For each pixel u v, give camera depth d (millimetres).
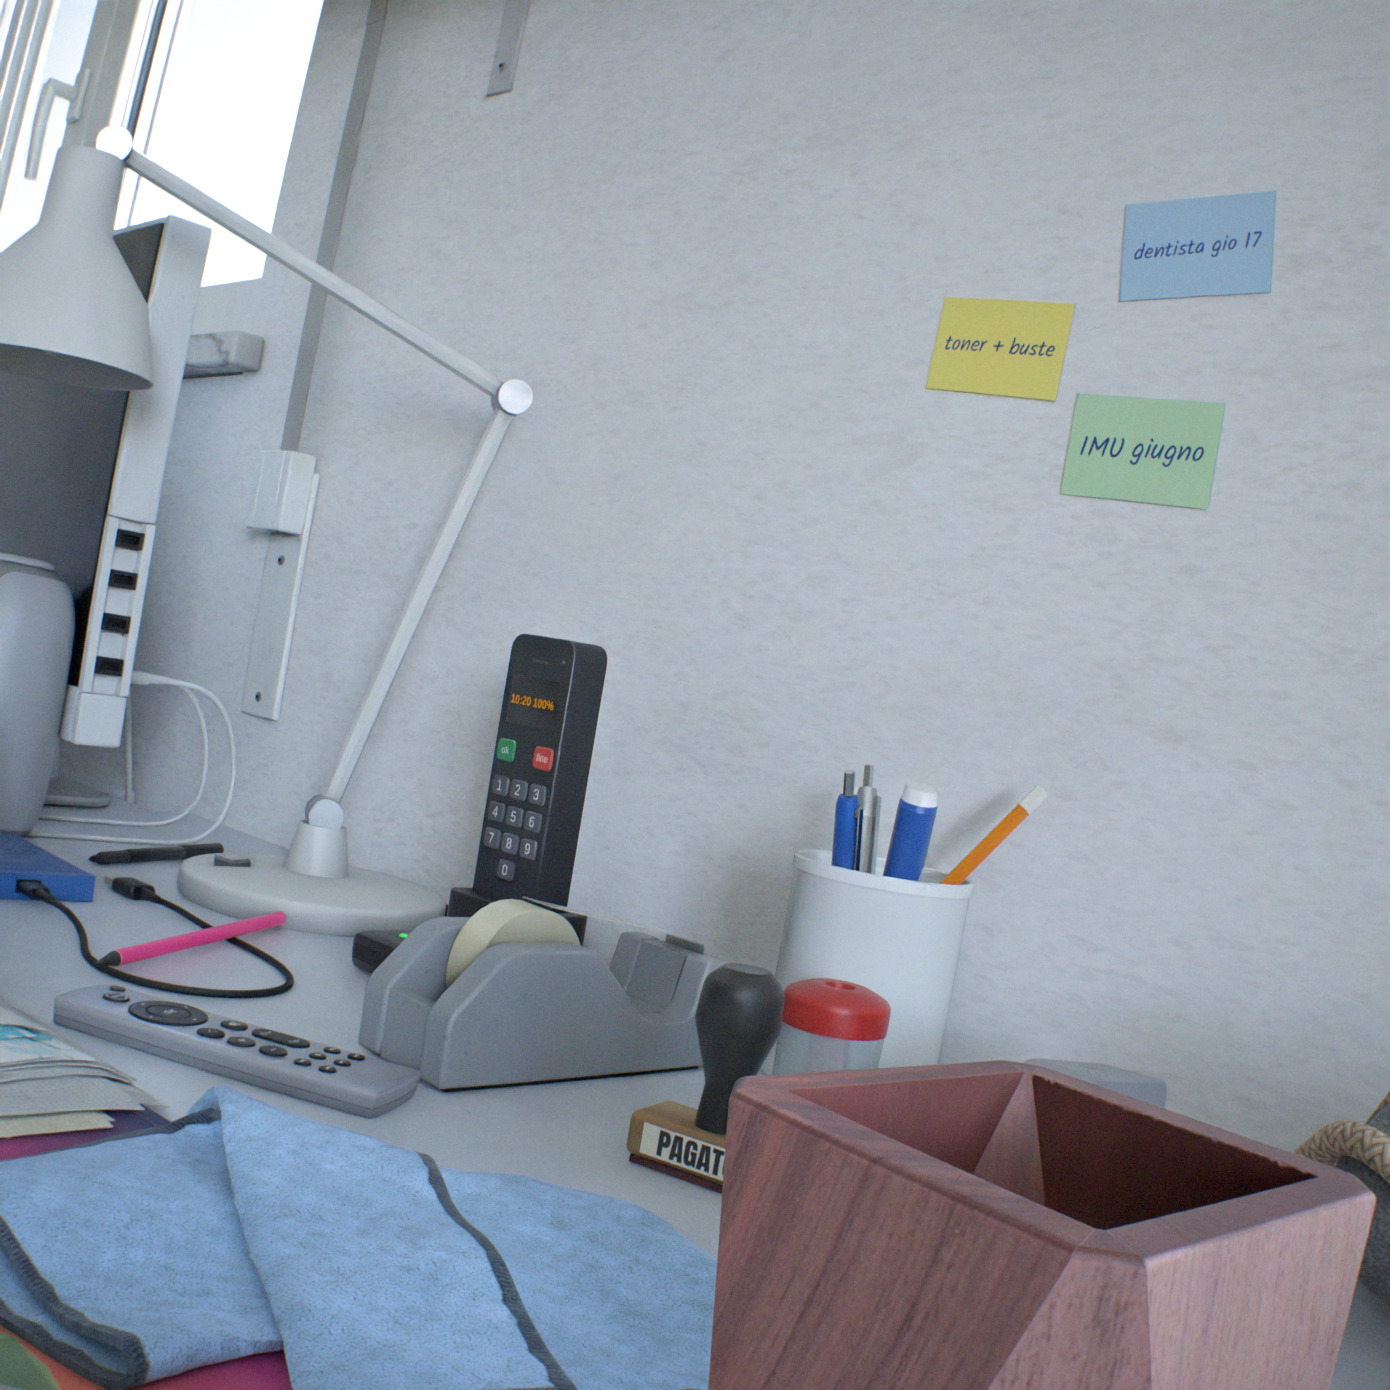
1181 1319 179
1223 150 649
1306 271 619
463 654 953
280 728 1078
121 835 975
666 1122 489
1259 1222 194
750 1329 212
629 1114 553
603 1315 352
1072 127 702
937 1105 257
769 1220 215
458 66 1028
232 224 805
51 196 760
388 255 1054
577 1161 487
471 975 548
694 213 861
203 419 1200
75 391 938
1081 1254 175
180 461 1217
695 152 865
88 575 892
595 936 855
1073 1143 263
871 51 787
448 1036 533
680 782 825
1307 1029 590
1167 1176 246
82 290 740
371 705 853
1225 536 636
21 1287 300
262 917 749
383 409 1036
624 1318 353
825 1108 239
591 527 889
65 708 898
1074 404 690
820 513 781
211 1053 505
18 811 850
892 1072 255
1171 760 643
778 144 824
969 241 736
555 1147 498
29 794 856
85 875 742
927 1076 256
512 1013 554
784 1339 206
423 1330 316
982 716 707
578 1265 373
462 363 856
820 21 813
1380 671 586
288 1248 335
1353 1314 434
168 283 887
